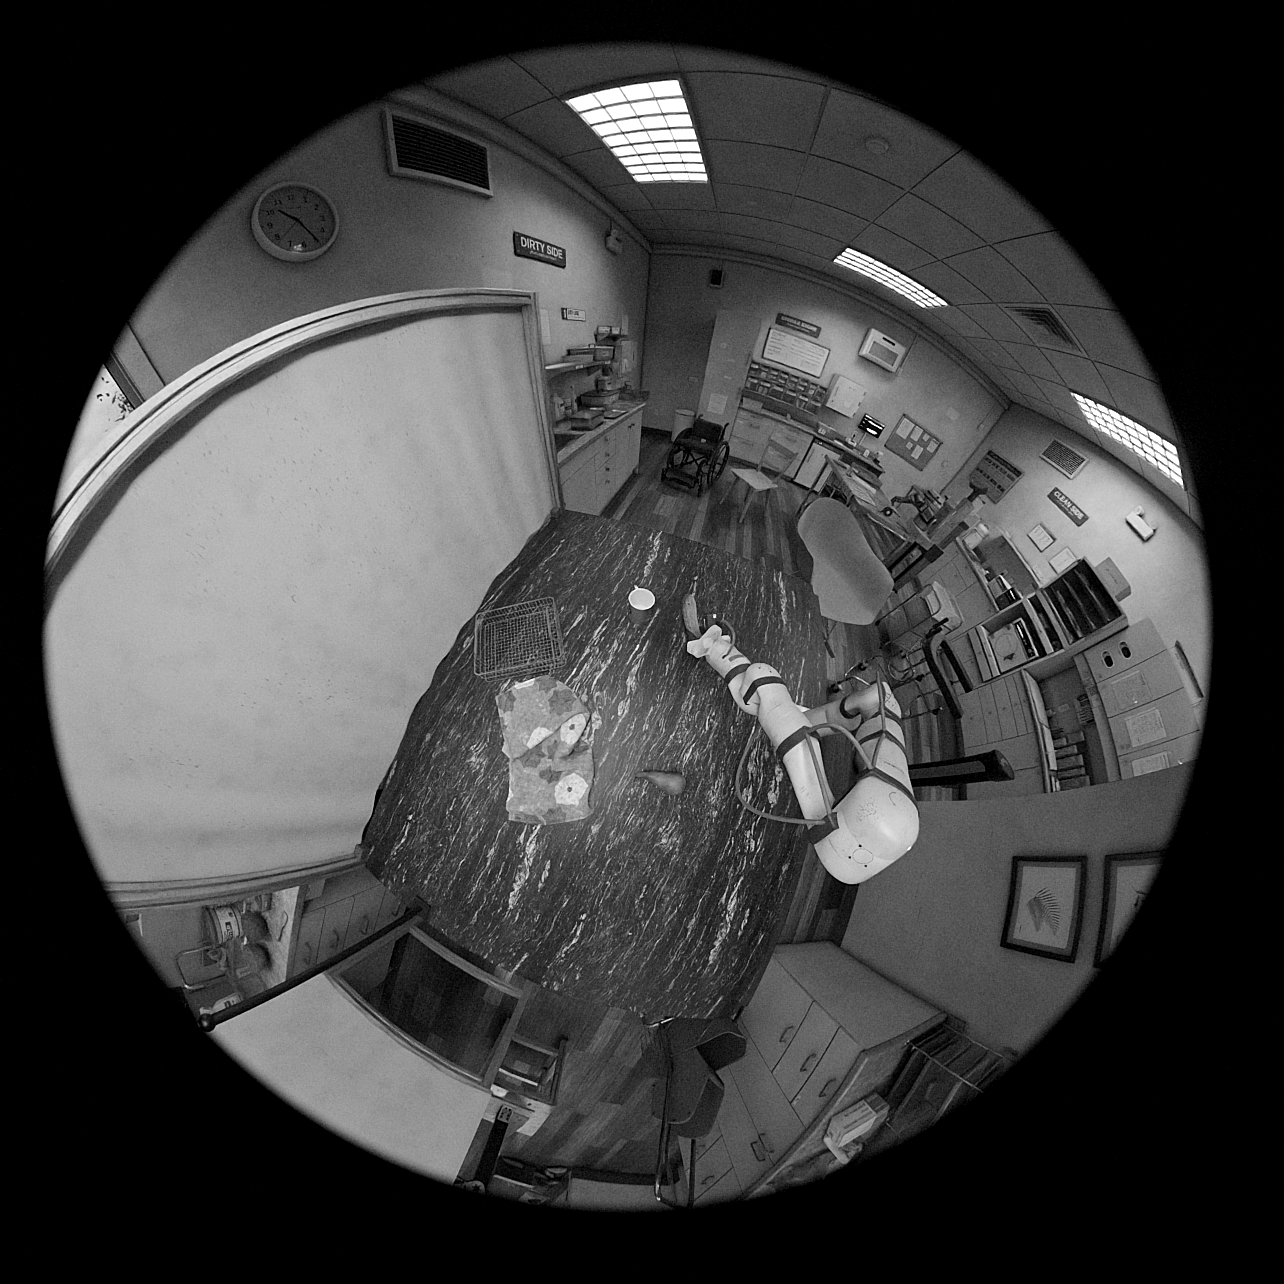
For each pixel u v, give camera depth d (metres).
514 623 0.809
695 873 0.463
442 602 0.667
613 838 0.512
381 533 0.399
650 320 2.069
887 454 2.238
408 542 0.475
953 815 0.465
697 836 0.517
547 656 0.757
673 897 0.429
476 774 0.565
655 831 0.525
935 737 1.269
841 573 1.521
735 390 2.312
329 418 0.181
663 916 0.399
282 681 0.227
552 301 0.927
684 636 0.813
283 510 0.175
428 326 0.228
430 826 0.467
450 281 0.391
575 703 0.658
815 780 0.242
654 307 1.887
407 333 0.206
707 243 0.930
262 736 0.171
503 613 0.827
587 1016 0.442
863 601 1.328
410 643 0.580
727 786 0.584
